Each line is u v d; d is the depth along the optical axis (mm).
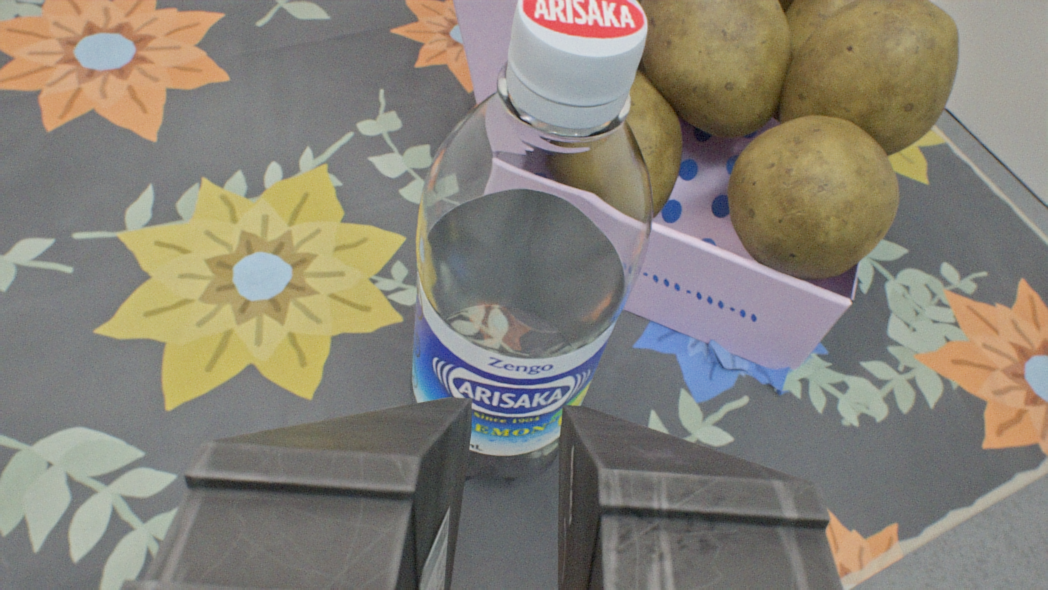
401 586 86
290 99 472
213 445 92
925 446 400
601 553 87
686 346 412
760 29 385
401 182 448
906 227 484
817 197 324
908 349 433
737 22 385
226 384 366
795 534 89
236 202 425
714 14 386
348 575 82
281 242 414
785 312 376
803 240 334
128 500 332
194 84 468
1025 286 471
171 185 425
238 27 500
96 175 422
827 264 345
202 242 408
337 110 472
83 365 362
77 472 335
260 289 397
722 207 470
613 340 409
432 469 106
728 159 493
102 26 484
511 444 306
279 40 499
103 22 486
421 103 485
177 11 501
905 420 407
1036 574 371
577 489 122
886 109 355
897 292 454
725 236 457
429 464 102
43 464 335
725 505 89
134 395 357
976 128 540
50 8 486
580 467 119
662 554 86
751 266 363
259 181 435
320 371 377
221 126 453
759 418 396
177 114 453
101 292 384
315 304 397
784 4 464
